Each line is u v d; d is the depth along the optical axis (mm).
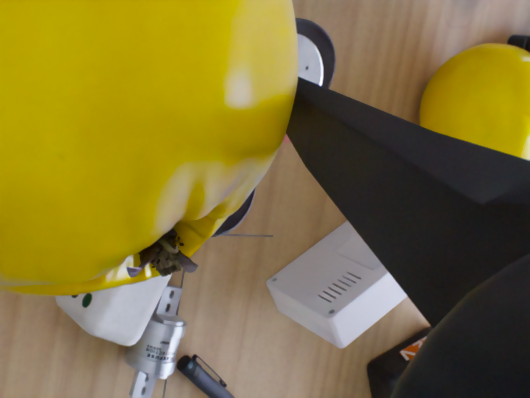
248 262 540
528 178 148
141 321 444
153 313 495
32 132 125
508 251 145
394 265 175
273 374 573
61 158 128
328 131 169
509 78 521
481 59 532
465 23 591
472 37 598
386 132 160
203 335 534
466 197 146
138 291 439
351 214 178
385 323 619
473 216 147
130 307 438
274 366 572
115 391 509
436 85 545
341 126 165
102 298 432
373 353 620
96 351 496
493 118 519
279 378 577
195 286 522
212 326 536
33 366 477
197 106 134
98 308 432
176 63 130
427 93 553
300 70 399
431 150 156
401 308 624
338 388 609
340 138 167
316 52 401
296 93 173
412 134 159
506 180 148
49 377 484
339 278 523
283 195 542
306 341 582
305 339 581
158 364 487
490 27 605
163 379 526
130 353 490
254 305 551
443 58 588
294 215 551
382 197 166
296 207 550
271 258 549
